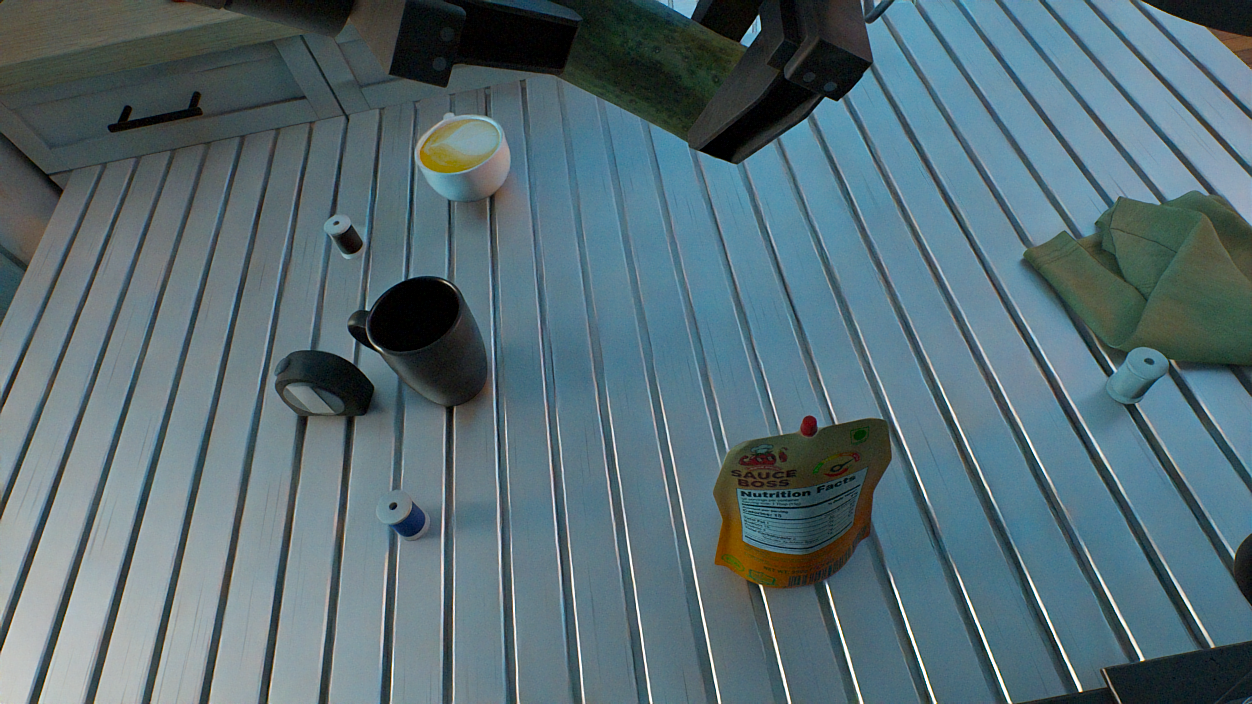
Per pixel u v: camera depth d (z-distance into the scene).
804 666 0.494
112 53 0.895
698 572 0.540
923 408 0.592
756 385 0.626
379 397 0.668
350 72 1.002
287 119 1.048
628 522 0.569
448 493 0.616
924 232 0.697
